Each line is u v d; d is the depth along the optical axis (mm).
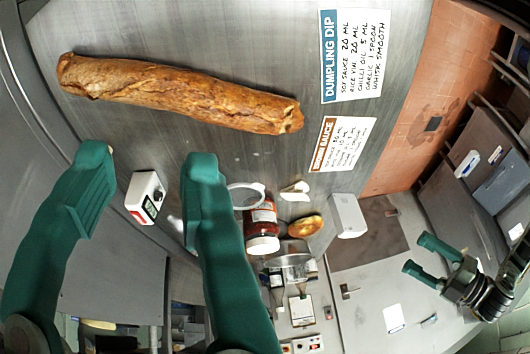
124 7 126
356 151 349
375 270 1806
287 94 249
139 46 167
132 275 349
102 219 297
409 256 1844
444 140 1705
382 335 1356
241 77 223
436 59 990
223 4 153
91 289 217
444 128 1556
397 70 226
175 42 175
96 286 231
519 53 530
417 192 2412
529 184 714
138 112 233
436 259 1784
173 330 3311
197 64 201
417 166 2022
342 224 403
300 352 1351
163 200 399
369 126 304
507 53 762
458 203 1504
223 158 326
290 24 179
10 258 79
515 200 882
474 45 827
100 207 72
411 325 1351
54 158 190
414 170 2080
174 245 584
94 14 117
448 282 238
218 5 153
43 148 167
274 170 366
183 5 145
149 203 305
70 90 141
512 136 890
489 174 1107
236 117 222
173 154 303
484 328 1083
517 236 801
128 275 335
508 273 200
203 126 271
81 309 176
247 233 379
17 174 115
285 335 1500
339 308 1604
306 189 419
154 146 284
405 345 1225
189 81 189
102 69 147
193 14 155
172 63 193
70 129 220
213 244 67
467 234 1350
